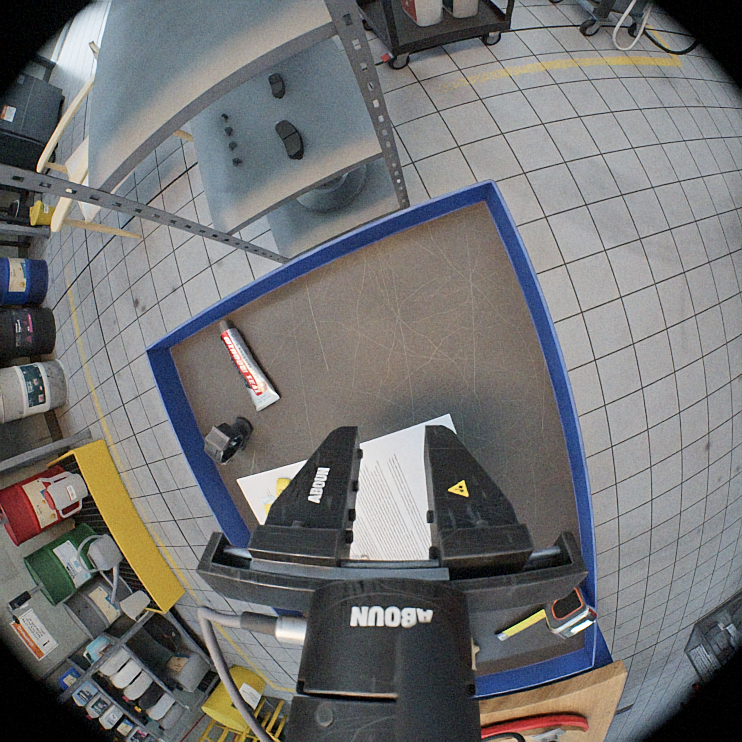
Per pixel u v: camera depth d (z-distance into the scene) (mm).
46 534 1336
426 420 334
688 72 644
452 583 91
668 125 784
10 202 1432
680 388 972
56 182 261
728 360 890
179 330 336
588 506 272
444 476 137
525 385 309
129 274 1405
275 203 672
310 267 326
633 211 921
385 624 69
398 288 320
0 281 1181
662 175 852
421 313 320
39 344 1517
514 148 987
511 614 350
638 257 949
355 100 598
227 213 698
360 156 620
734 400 898
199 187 1255
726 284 846
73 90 1396
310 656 67
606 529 1115
